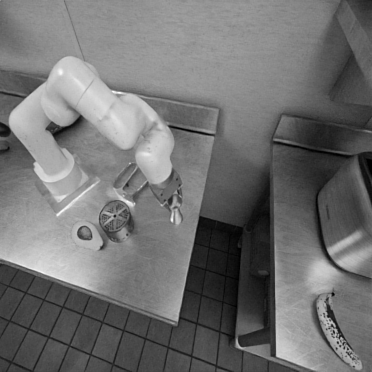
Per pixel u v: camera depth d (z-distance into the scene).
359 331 0.511
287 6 0.586
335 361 0.480
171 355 1.214
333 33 0.600
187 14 0.666
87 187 0.763
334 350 0.482
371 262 0.515
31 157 0.857
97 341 1.252
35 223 0.696
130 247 0.650
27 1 0.777
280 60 0.686
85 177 0.782
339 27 0.588
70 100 0.406
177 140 0.905
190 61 0.769
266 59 0.695
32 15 0.810
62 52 0.890
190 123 0.931
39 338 1.262
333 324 0.484
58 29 0.822
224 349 1.227
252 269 1.148
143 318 1.315
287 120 0.798
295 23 0.608
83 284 0.592
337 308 0.538
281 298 0.551
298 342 0.500
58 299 1.377
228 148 1.016
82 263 0.624
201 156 0.854
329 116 0.772
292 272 0.587
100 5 0.718
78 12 0.754
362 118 0.745
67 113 0.455
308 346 0.496
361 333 0.509
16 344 1.247
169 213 0.713
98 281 0.596
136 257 0.633
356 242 0.511
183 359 1.203
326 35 0.608
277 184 0.751
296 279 0.577
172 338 1.258
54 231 0.680
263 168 1.046
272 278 0.598
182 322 1.302
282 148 0.847
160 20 0.700
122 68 0.866
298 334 0.508
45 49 0.903
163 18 0.693
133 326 1.292
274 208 0.698
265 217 1.174
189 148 0.879
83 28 0.791
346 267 0.570
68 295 1.392
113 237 0.625
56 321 1.312
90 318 1.319
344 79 0.639
